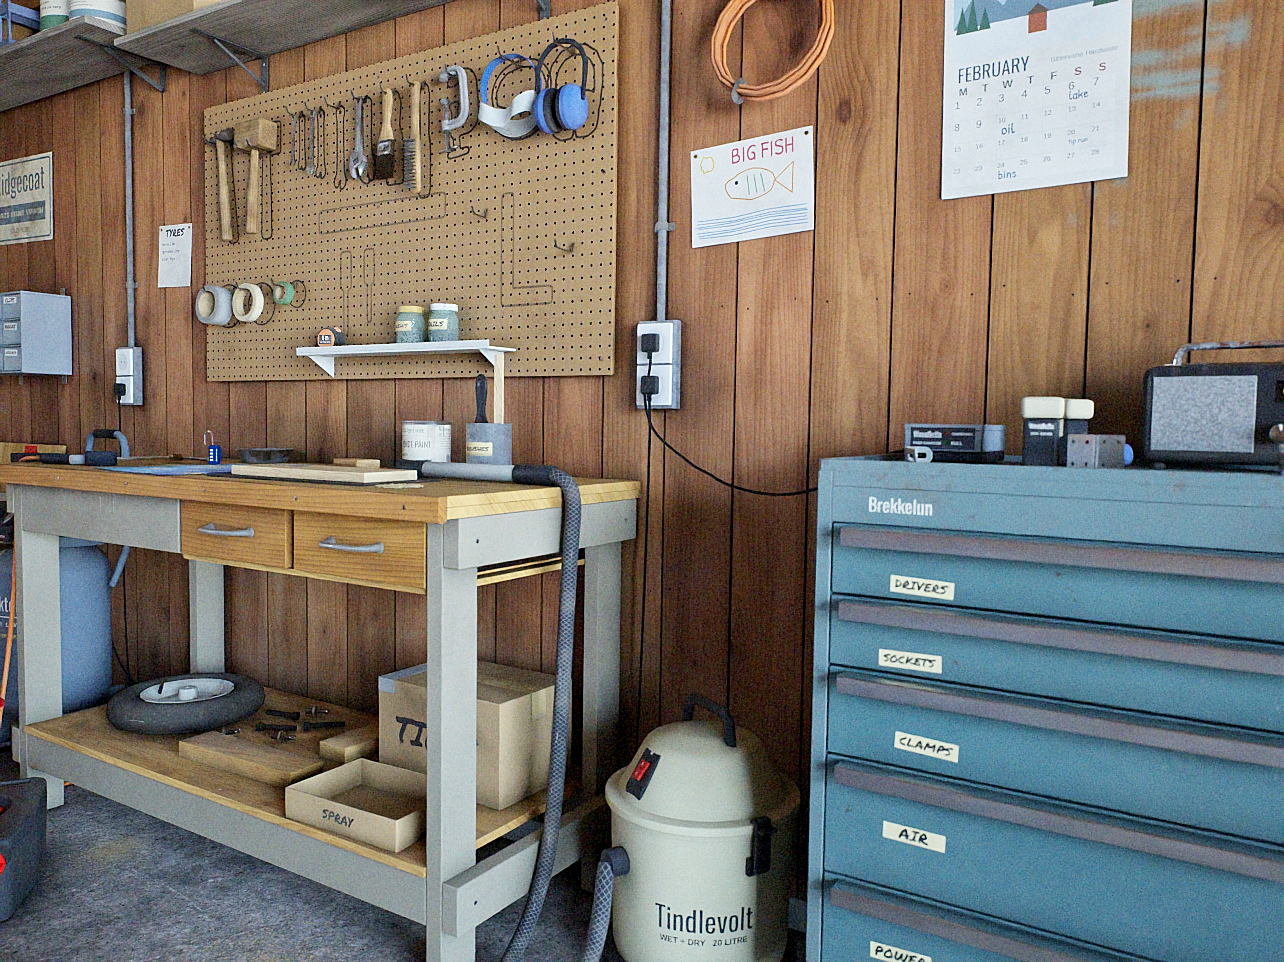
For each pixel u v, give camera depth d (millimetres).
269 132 2613
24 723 2425
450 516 1588
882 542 1282
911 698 1270
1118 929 1179
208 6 2406
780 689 1936
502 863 1747
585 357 2125
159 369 3033
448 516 1584
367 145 2460
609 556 2070
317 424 2646
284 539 1851
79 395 3291
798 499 1898
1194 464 1508
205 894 2051
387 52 2446
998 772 1247
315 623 2685
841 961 1374
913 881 1313
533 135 2176
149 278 3042
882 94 1777
